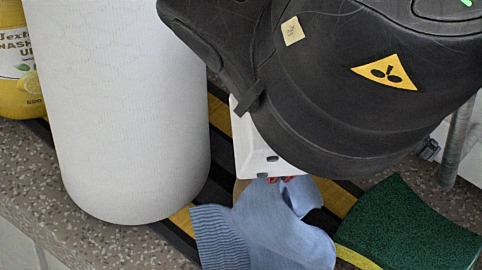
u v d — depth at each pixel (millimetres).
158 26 641
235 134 576
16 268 1058
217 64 484
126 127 700
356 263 766
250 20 476
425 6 337
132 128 702
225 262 767
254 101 472
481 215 799
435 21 337
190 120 733
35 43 672
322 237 722
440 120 454
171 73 680
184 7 483
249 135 526
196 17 480
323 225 789
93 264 775
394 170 823
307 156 472
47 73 684
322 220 792
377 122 401
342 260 776
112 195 761
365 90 376
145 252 780
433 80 360
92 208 785
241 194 722
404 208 766
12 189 812
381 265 746
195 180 789
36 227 803
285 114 449
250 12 477
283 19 394
